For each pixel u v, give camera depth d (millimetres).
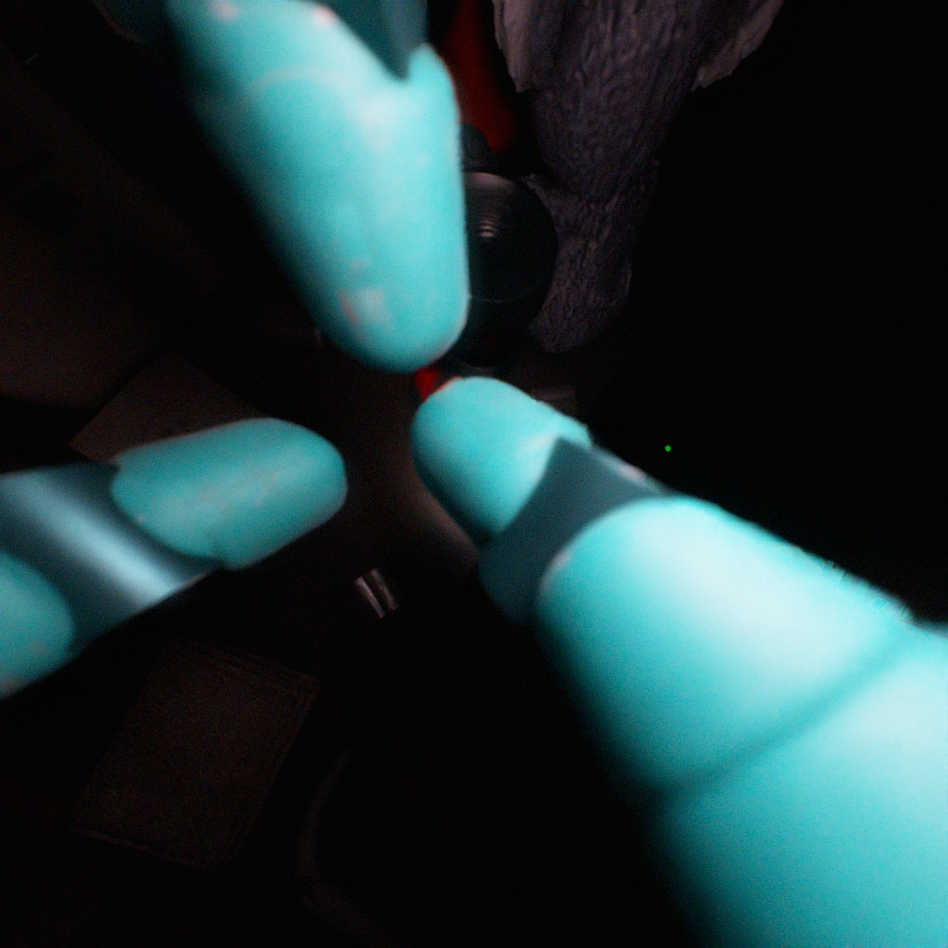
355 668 216
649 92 119
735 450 630
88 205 144
